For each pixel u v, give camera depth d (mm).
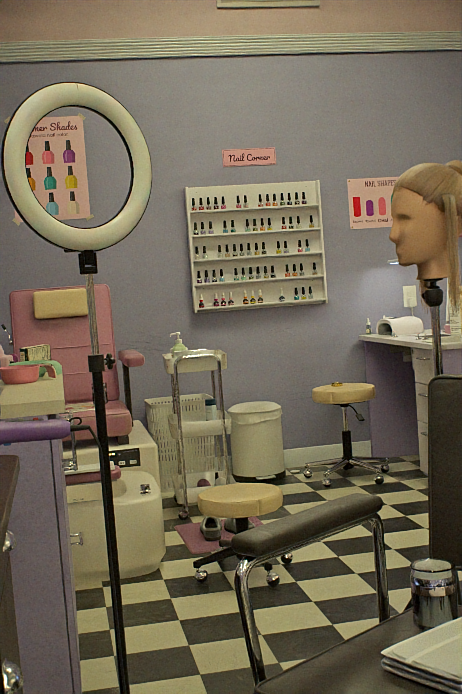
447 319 5437
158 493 3762
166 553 3988
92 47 5278
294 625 3041
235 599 3338
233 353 5539
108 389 4830
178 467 4894
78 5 5269
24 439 1886
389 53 5626
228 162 5471
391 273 5698
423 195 2129
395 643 1488
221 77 5443
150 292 5429
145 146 2279
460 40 5679
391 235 2187
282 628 3023
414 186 2139
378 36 5584
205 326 5500
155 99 5378
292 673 1416
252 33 5464
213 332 5510
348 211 5628
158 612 3260
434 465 1697
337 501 1619
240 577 1430
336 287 5637
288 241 5558
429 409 1713
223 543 3765
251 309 5546
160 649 2920
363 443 5708
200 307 5442
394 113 5651
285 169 5542
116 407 4454
